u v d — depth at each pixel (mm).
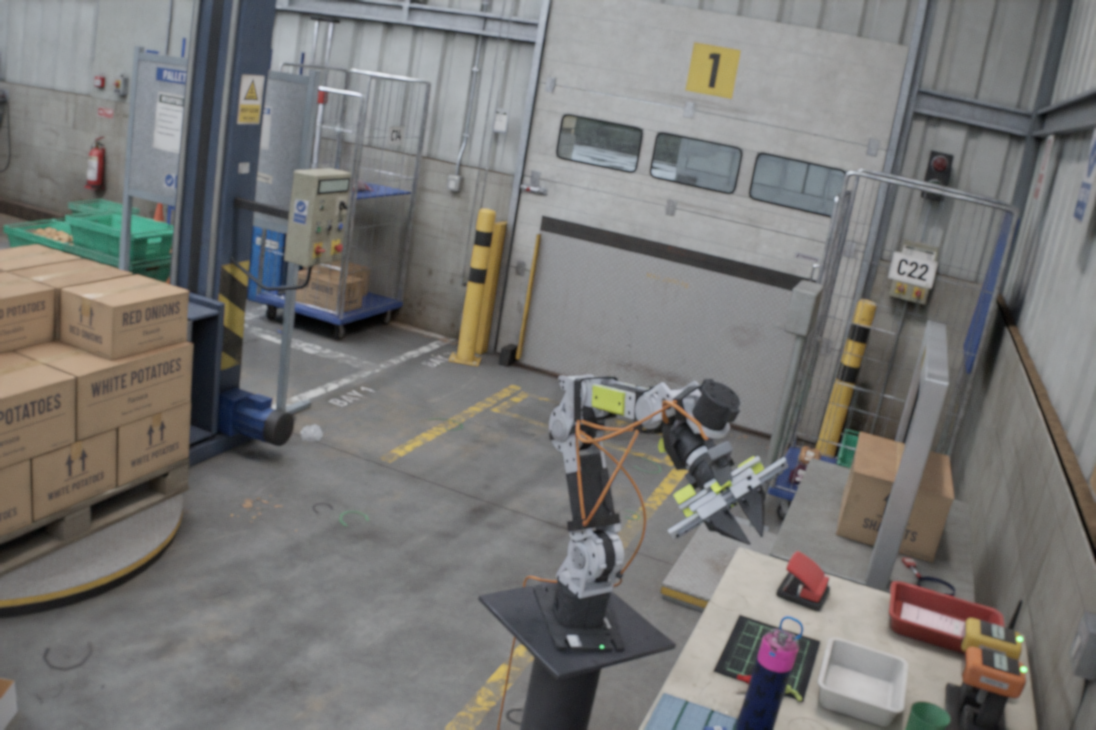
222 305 4164
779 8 5595
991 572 2832
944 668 1861
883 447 2854
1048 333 3309
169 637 2999
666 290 5981
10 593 2902
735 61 5632
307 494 4165
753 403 5910
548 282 6283
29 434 2969
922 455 2289
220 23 3914
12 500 2959
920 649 1923
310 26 6887
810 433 5934
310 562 3623
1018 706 1753
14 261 3593
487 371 6273
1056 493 2230
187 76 4023
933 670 1848
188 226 4206
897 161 5453
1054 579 1999
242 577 3431
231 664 2933
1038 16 5030
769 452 4425
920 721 1528
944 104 5330
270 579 3455
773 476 1412
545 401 5893
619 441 5442
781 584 2085
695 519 1420
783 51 5509
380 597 3477
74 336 3369
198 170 4116
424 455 4796
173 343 3585
